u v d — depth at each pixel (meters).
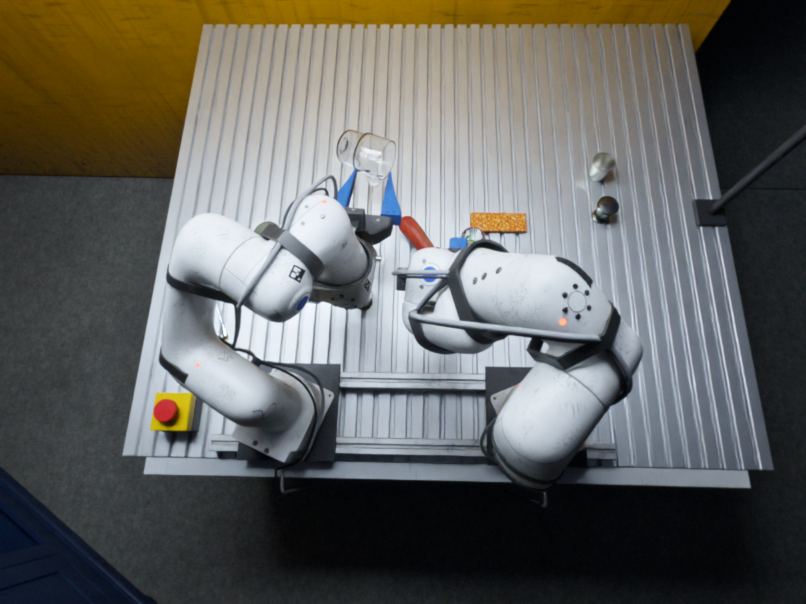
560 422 0.456
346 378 0.962
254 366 0.705
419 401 0.970
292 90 1.203
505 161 1.130
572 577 1.619
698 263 1.045
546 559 1.637
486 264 0.526
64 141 1.887
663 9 1.254
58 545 1.559
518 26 1.249
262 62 1.230
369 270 0.727
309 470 0.938
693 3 1.236
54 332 1.910
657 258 1.059
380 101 1.188
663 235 1.067
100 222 2.050
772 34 2.271
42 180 2.117
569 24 1.246
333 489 1.716
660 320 1.010
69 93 1.629
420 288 0.647
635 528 1.660
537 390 0.474
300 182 1.138
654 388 0.969
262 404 0.673
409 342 1.019
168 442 0.957
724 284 1.038
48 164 2.046
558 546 1.648
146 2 1.286
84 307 1.938
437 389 0.953
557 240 1.068
